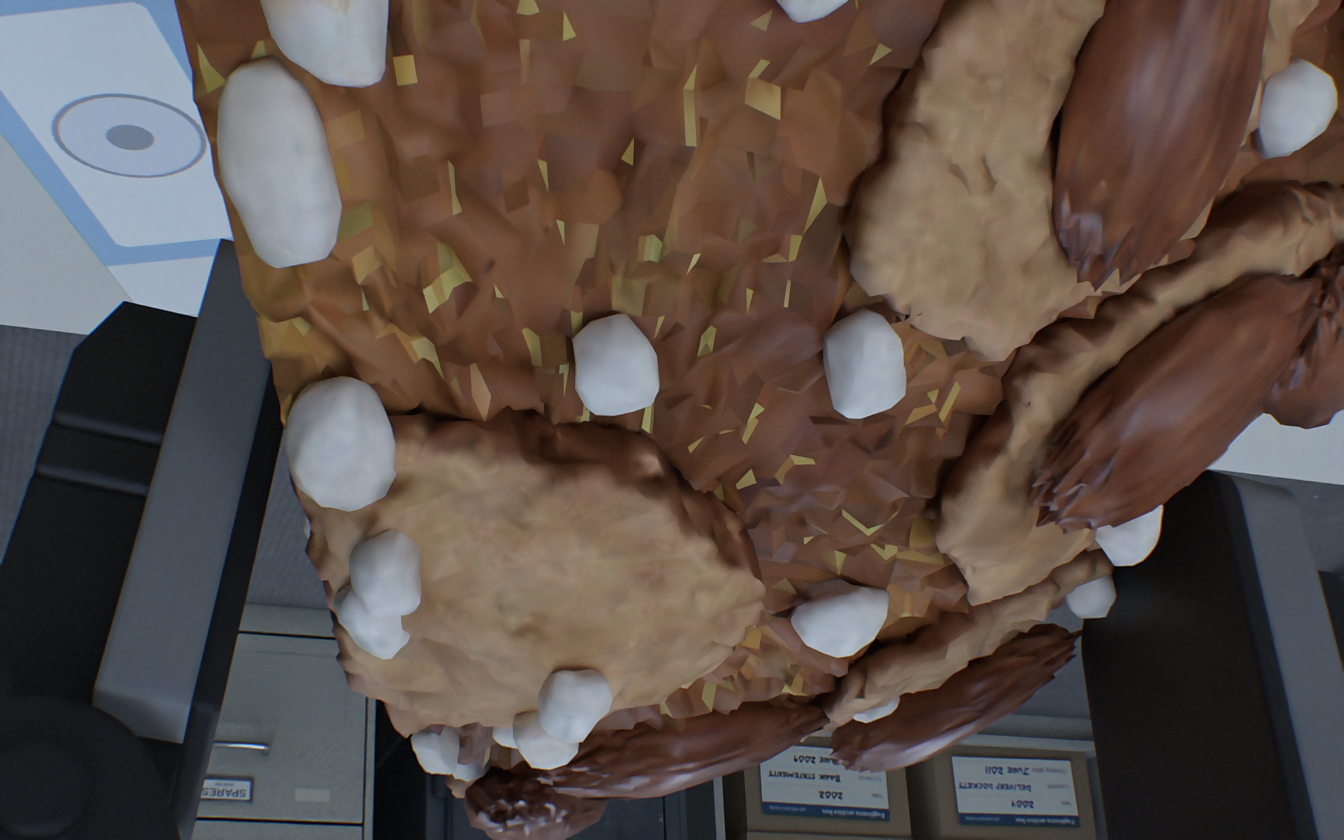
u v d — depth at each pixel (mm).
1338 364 123
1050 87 99
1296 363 123
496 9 91
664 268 100
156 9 296
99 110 320
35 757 91
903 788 3670
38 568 105
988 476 113
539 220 95
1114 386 110
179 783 104
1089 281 104
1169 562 139
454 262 97
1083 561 140
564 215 96
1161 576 139
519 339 100
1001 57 96
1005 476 113
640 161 94
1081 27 98
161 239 359
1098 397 111
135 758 94
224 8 90
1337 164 126
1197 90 98
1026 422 112
